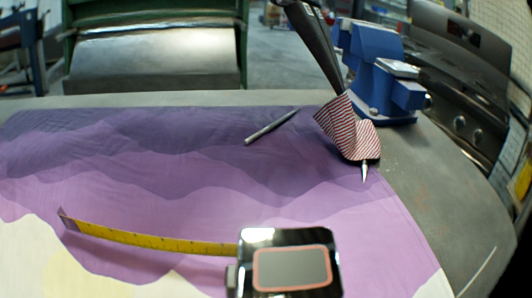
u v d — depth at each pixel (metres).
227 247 0.190
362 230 0.225
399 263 0.179
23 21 1.414
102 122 0.390
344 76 3.371
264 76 3.140
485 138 0.466
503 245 0.106
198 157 0.332
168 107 0.445
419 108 0.378
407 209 0.245
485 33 0.690
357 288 0.165
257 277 0.148
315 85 2.993
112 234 0.196
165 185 0.283
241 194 0.277
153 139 0.360
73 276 0.159
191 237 0.224
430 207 0.239
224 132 0.386
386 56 0.448
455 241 0.177
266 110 0.450
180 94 0.494
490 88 0.571
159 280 0.178
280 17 6.290
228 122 0.410
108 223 0.224
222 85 1.664
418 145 0.366
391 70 0.395
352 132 0.323
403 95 0.376
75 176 0.276
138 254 0.199
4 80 2.936
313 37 0.314
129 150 0.334
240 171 0.311
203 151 0.344
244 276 0.149
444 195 0.252
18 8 2.122
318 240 0.171
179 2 1.736
